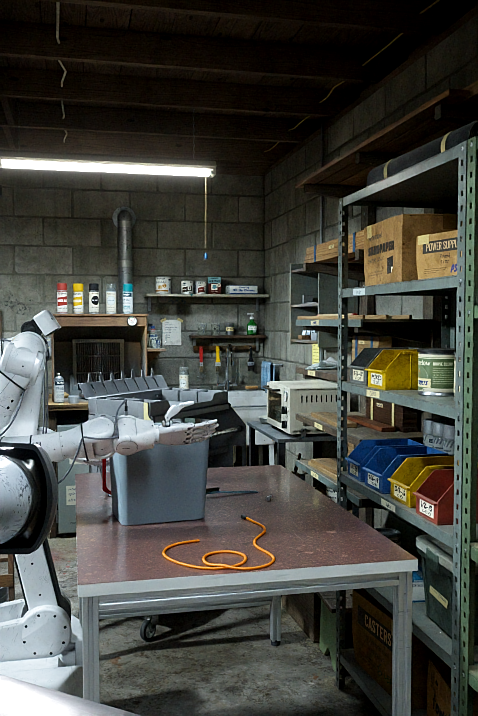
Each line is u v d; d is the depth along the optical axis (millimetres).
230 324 5529
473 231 1824
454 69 2835
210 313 5601
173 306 5538
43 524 534
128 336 5329
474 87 2141
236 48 3388
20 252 5283
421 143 2725
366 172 3254
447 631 2083
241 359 5670
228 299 5626
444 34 2917
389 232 2441
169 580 1782
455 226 2359
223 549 2004
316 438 3737
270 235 5488
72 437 2056
